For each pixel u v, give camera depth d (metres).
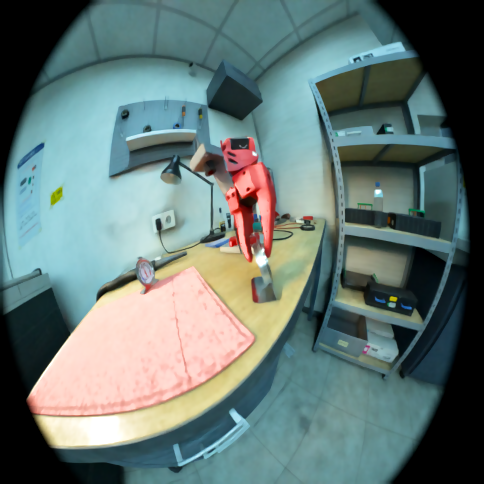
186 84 0.389
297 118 0.560
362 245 0.388
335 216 0.587
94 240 0.217
